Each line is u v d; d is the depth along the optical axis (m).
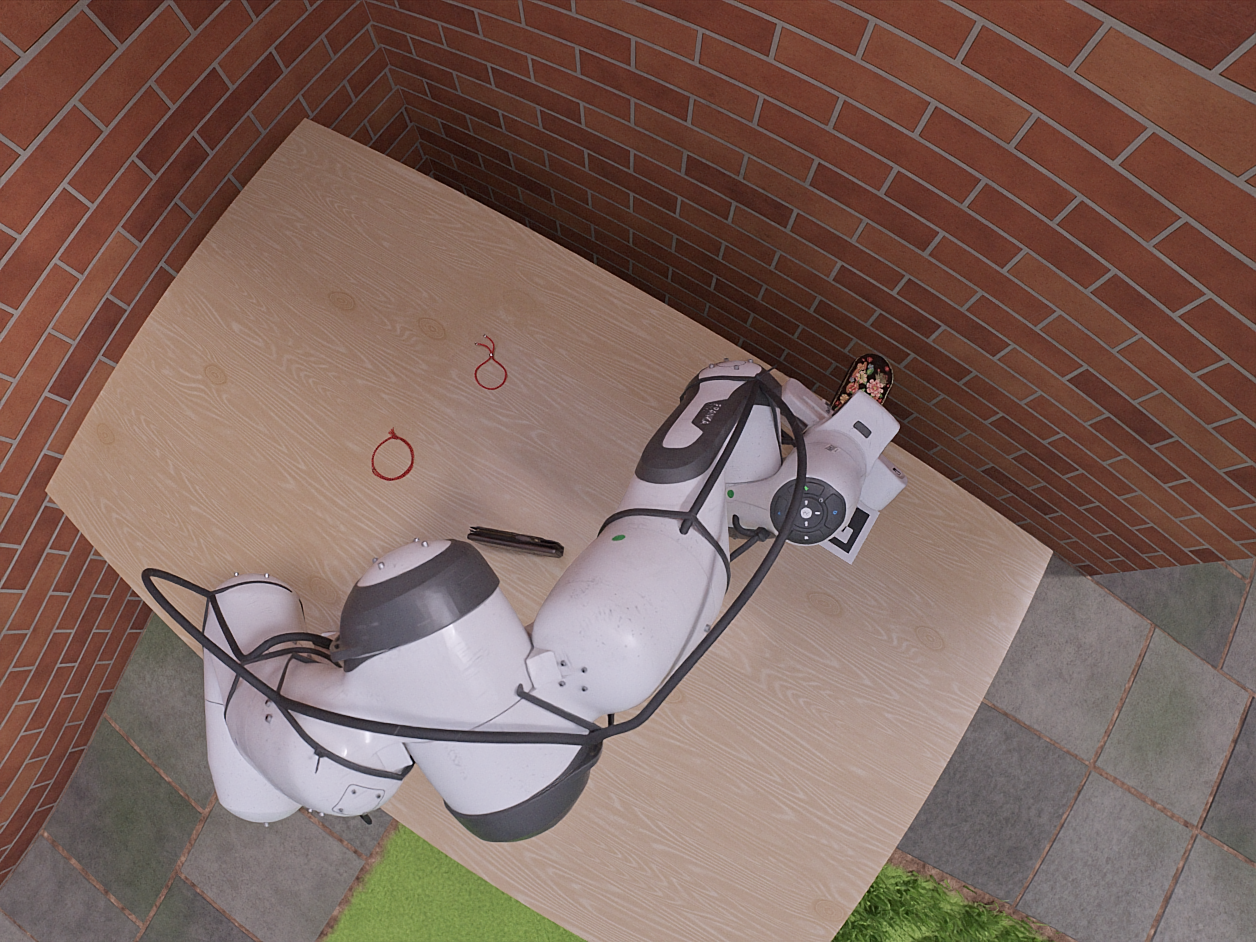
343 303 1.049
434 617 0.383
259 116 1.132
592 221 1.593
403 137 1.601
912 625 0.944
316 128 1.125
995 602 0.948
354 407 1.014
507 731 0.368
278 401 1.017
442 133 1.572
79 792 1.537
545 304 1.044
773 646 0.941
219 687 0.514
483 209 1.080
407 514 0.981
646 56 0.963
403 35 1.228
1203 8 0.459
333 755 0.378
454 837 0.888
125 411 1.018
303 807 1.550
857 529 0.972
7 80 0.691
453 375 1.022
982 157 0.770
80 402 1.088
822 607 0.951
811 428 0.763
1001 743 1.572
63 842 1.506
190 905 1.480
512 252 1.063
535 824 0.408
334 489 0.989
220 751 0.547
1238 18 0.453
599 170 1.361
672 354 1.026
